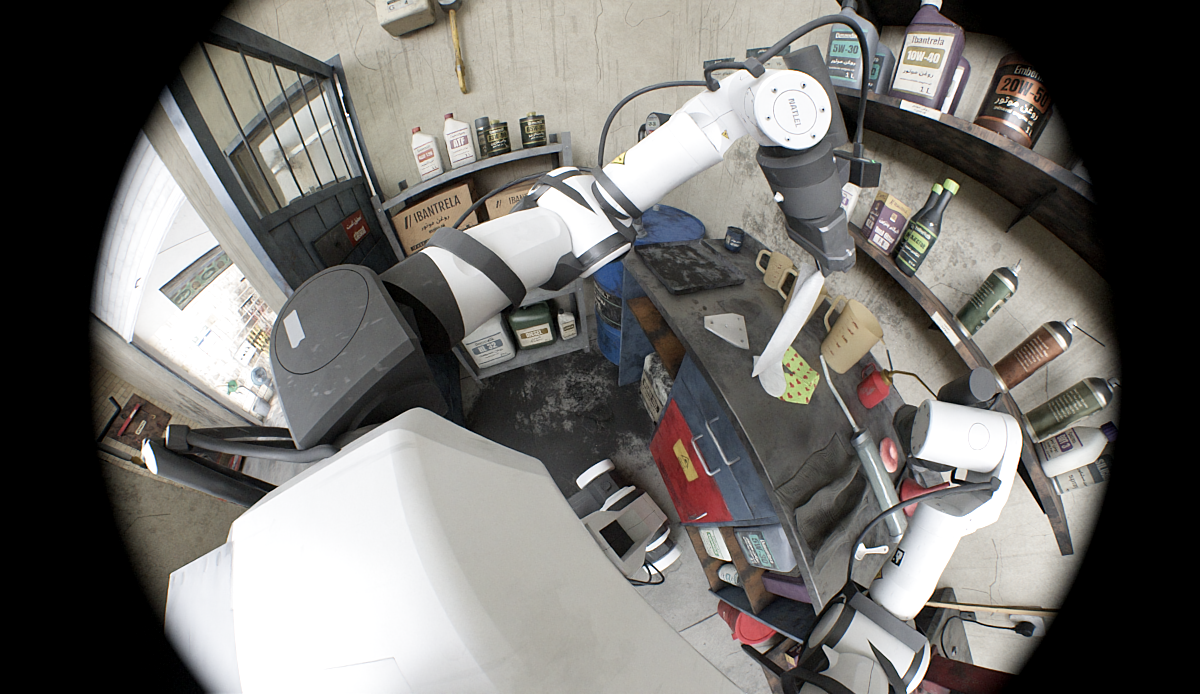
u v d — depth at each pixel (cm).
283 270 19.5
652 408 129.3
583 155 95.0
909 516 17.7
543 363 162.4
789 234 24.2
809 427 38.9
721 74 44.1
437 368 122.7
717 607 68.6
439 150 53.7
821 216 14.9
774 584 40.3
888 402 37.4
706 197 98.6
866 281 40.6
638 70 58.9
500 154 64.1
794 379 45.9
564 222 23.4
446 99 46.5
